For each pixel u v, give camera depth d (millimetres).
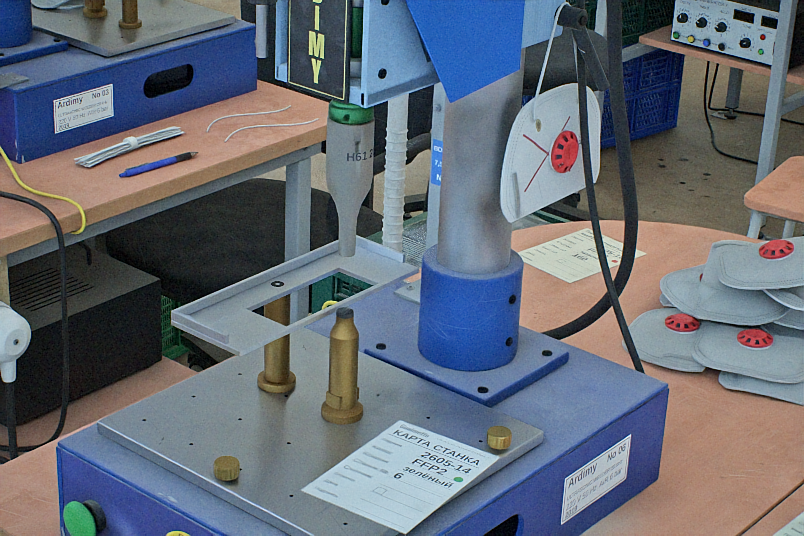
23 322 2127
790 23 3878
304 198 2639
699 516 1610
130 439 1454
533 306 2017
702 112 4972
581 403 1578
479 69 1388
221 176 2420
